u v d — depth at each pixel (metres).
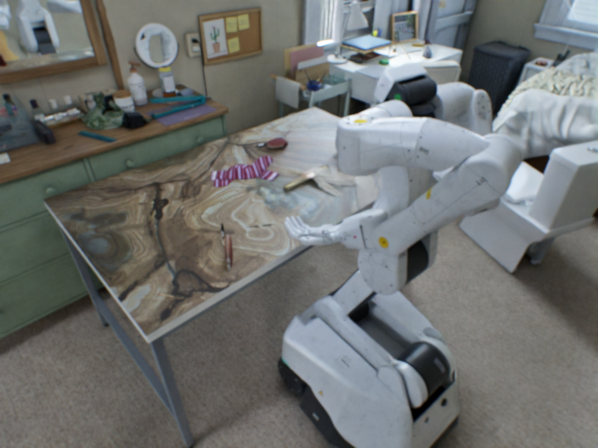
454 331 1.983
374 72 2.625
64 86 1.863
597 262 2.427
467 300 2.146
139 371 1.748
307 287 2.173
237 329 1.941
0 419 1.566
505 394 1.732
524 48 3.933
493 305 2.126
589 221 2.085
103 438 1.526
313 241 1.051
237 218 1.431
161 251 1.281
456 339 1.946
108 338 1.873
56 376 1.715
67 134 1.698
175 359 1.801
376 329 1.559
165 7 2.015
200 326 1.946
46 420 1.570
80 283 1.877
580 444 1.579
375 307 1.537
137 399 1.650
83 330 1.902
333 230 1.047
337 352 1.426
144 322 1.064
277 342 1.892
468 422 1.630
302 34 2.727
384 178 1.067
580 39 3.631
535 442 1.578
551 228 1.985
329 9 2.854
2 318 1.689
